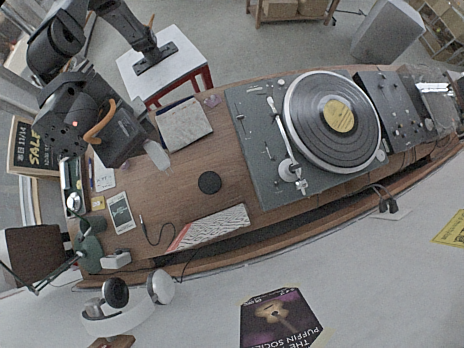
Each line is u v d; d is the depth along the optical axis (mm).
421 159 599
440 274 112
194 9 1601
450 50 1348
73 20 97
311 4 1282
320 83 430
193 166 523
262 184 431
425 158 572
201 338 185
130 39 349
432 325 67
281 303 228
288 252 434
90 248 469
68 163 516
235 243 712
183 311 269
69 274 704
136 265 489
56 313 231
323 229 458
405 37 895
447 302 74
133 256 492
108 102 188
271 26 1562
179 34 535
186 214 497
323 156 408
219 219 418
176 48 515
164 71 515
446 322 57
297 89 426
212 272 450
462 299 61
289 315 194
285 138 387
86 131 141
